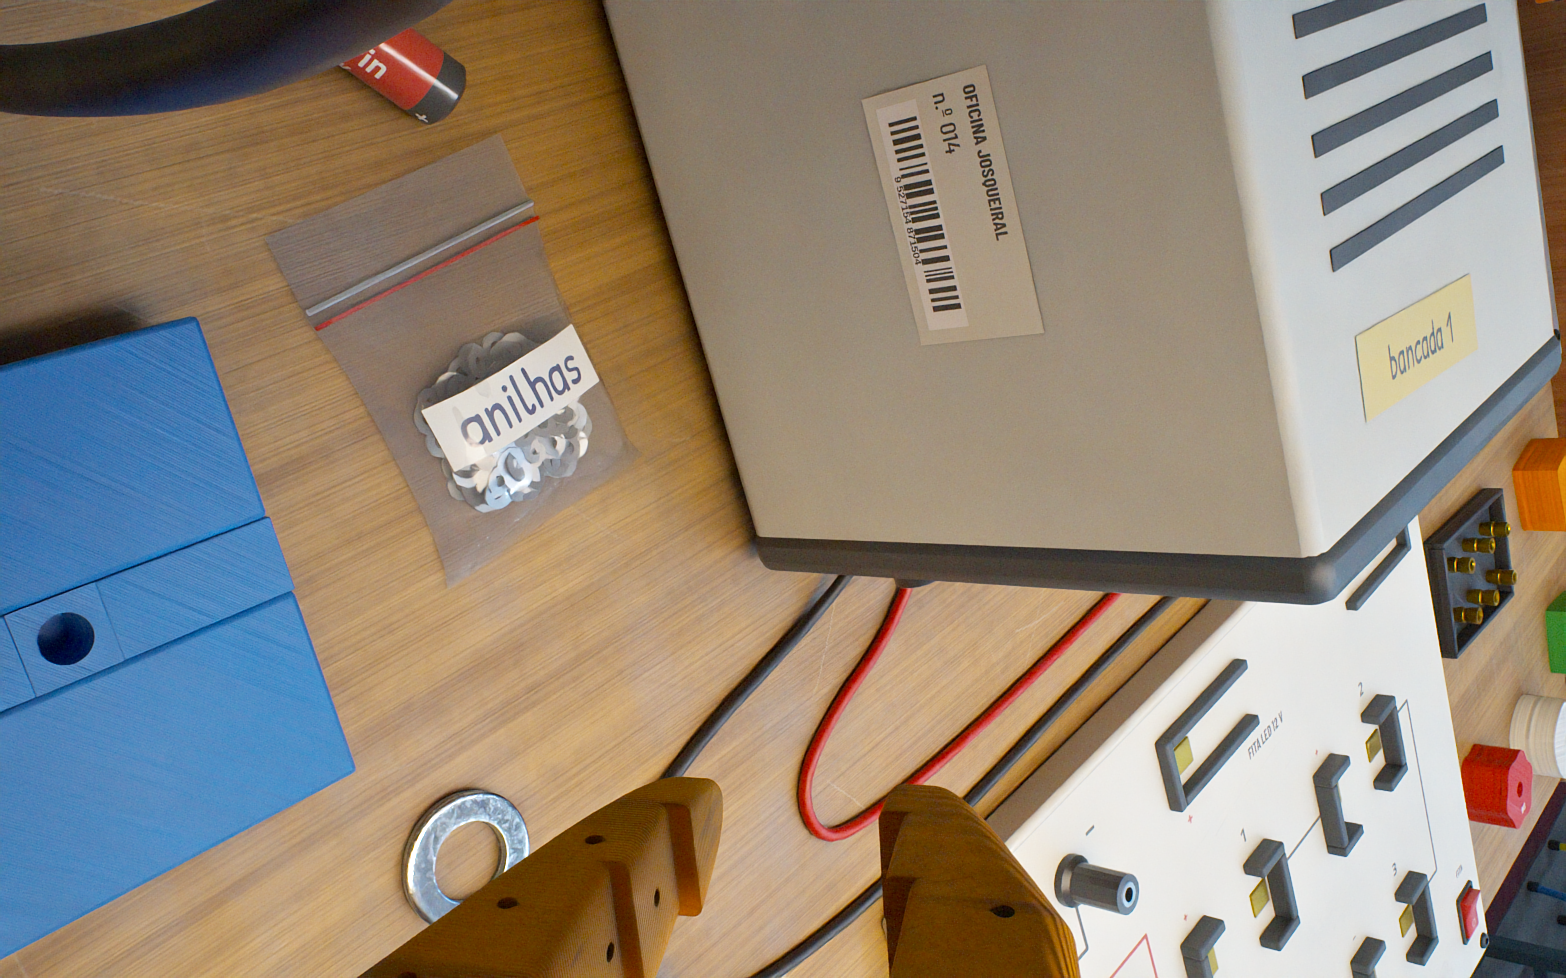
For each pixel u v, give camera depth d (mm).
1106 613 457
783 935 353
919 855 102
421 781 281
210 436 230
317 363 264
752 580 344
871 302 279
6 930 209
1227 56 210
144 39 98
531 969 92
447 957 94
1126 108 224
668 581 325
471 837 289
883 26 251
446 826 281
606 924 104
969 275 259
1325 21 229
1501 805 664
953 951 91
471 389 272
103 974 238
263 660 237
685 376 329
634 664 319
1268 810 504
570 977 97
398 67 261
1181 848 460
